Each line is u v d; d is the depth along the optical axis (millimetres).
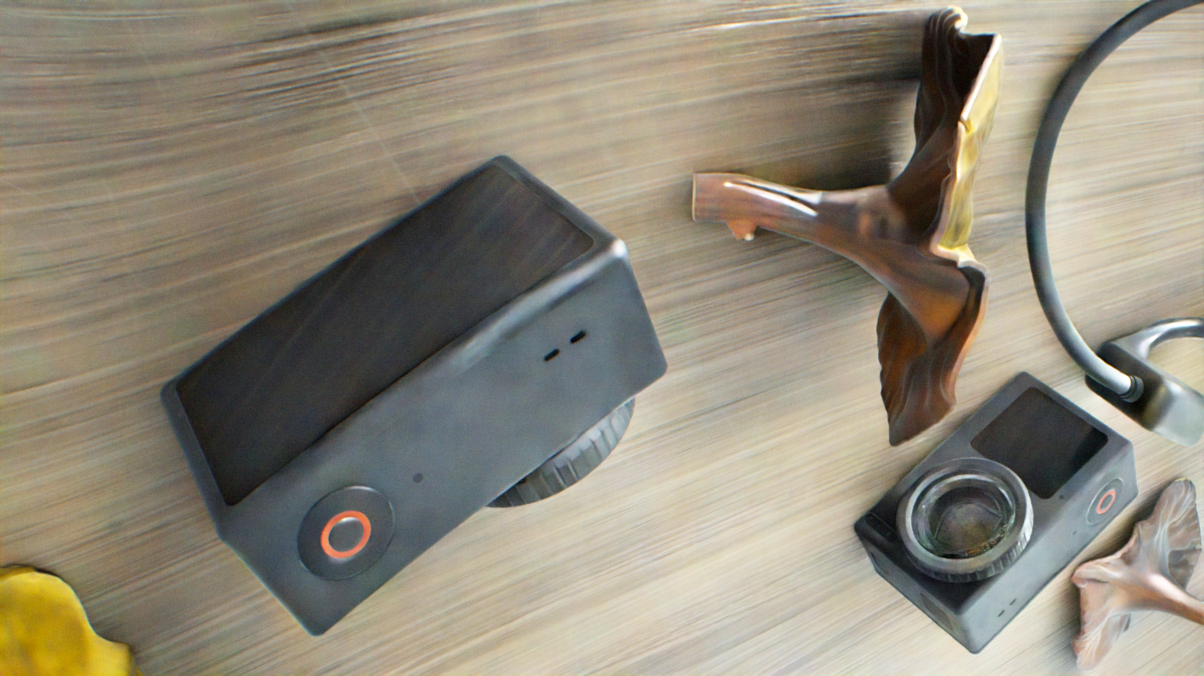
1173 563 489
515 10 151
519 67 159
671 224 203
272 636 184
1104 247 318
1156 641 568
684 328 222
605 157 182
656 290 210
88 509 142
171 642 166
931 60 209
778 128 207
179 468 151
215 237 136
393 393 133
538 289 142
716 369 236
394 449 137
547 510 223
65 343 127
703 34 181
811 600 317
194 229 133
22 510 134
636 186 191
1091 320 337
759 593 296
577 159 178
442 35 145
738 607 293
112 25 112
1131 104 285
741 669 311
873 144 229
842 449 286
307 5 127
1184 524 483
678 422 237
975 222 269
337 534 137
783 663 325
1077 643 455
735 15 183
